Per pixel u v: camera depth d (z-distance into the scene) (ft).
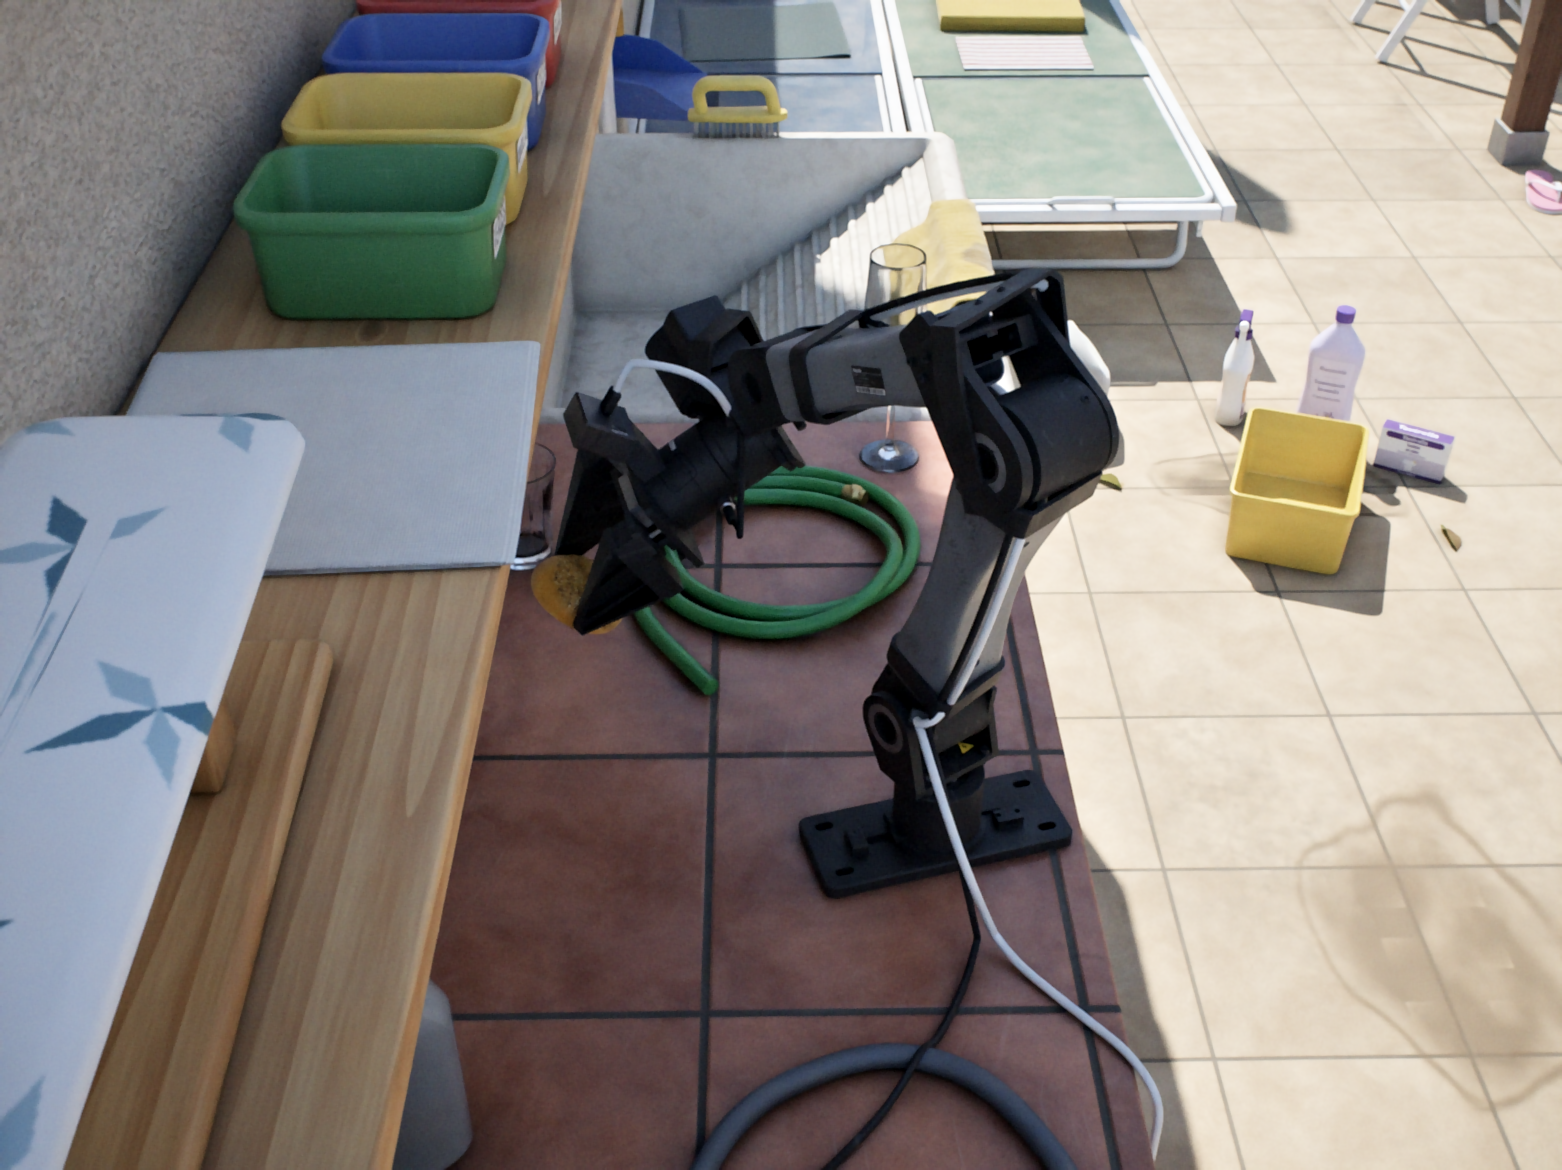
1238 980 7.388
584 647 4.638
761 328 7.586
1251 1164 6.644
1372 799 8.306
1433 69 16.592
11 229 2.404
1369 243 13.400
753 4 15.056
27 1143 1.230
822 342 3.598
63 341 2.580
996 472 3.136
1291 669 9.113
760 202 7.894
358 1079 1.720
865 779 4.220
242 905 1.857
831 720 4.399
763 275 8.011
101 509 1.876
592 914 3.855
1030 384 3.203
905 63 13.839
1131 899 7.767
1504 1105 6.869
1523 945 7.557
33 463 1.954
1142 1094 6.906
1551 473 10.699
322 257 2.951
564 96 3.934
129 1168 1.591
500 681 4.519
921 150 7.767
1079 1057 3.542
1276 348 12.002
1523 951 7.528
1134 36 14.400
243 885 1.881
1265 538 9.787
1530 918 7.686
